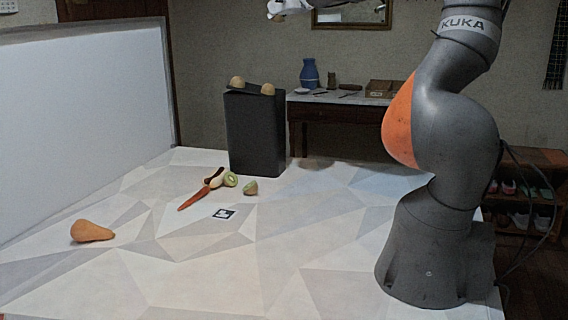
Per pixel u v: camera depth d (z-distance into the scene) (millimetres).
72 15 2079
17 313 851
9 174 1126
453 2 829
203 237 1164
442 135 766
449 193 803
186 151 1876
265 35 2808
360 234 1168
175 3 2923
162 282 969
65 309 871
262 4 2738
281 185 1501
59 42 1248
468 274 874
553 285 1986
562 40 2230
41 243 1130
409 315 851
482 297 879
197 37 2965
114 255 1077
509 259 2221
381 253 984
